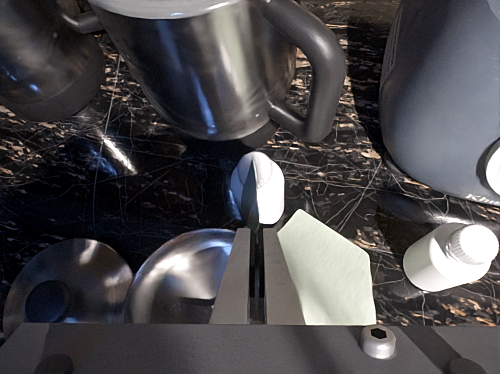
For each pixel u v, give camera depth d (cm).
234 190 28.1
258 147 35.9
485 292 30.1
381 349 6.9
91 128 38.5
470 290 30.2
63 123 39.0
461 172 27.6
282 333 7.6
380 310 30.3
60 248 32.8
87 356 7.1
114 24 20.8
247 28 20.7
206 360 7.0
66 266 31.5
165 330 7.7
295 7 19.8
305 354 7.1
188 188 35.3
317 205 33.7
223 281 13.1
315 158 35.2
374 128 35.7
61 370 6.5
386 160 33.8
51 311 27.9
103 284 30.8
